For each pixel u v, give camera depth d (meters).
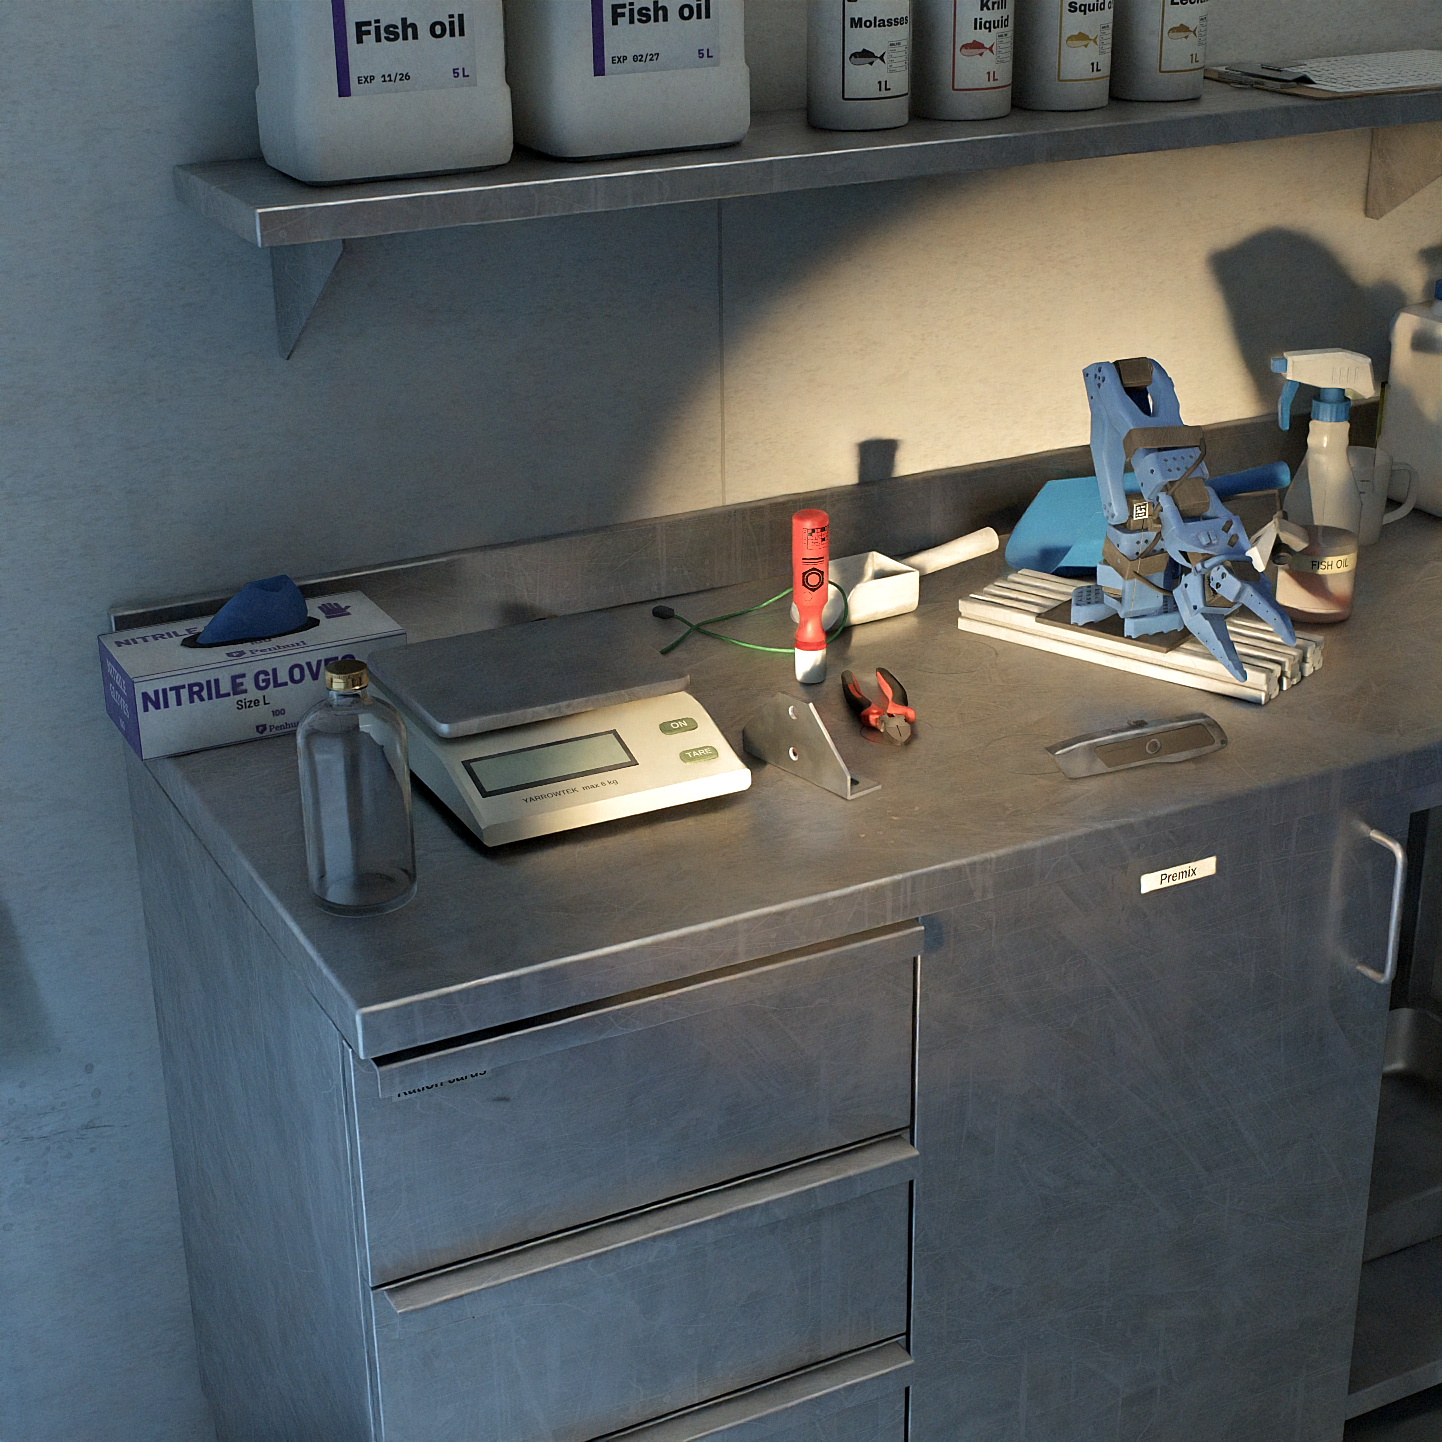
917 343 2.401
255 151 2.029
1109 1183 2.023
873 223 2.331
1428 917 2.943
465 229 2.140
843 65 2.085
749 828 1.845
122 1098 2.280
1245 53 2.464
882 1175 1.858
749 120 2.035
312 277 1.966
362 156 1.881
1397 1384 2.309
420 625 2.229
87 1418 2.385
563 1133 1.739
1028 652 2.188
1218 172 2.500
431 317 2.153
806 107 2.248
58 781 2.141
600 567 2.296
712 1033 1.771
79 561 2.081
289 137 1.880
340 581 2.177
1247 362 2.606
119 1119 2.286
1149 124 2.147
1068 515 2.458
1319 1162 2.139
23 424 2.018
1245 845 1.960
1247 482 2.428
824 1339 1.932
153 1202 2.335
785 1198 1.820
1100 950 1.925
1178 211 2.494
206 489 2.111
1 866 2.144
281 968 1.758
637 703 1.947
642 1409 1.867
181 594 2.134
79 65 1.940
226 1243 2.154
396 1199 1.691
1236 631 2.150
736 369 2.316
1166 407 2.039
